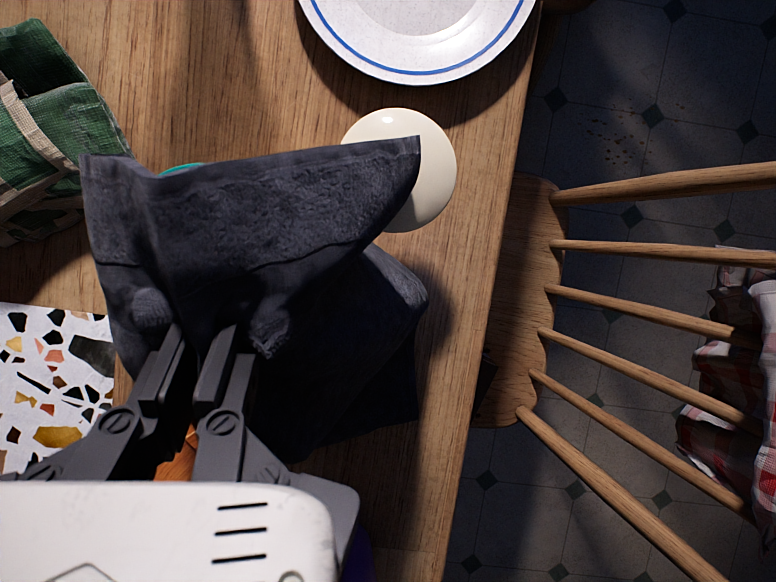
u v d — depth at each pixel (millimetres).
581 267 1172
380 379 396
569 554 1275
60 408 395
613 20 1098
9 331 384
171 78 366
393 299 290
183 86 367
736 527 1289
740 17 1111
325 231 189
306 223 185
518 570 1273
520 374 727
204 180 157
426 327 402
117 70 363
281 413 228
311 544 110
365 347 257
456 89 378
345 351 238
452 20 364
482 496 1239
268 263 178
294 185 182
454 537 1251
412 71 358
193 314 164
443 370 408
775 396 354
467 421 416
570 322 1189
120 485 115
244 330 186
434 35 364
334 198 192
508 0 357
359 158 201
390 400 397
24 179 332
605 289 1182
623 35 1103
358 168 201
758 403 453
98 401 396
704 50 1117
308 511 115
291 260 182
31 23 321
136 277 179
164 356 164
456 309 401
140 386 163
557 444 638
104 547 104
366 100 375
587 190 617
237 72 368
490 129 383
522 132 1121
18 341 386
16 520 107
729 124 1143
